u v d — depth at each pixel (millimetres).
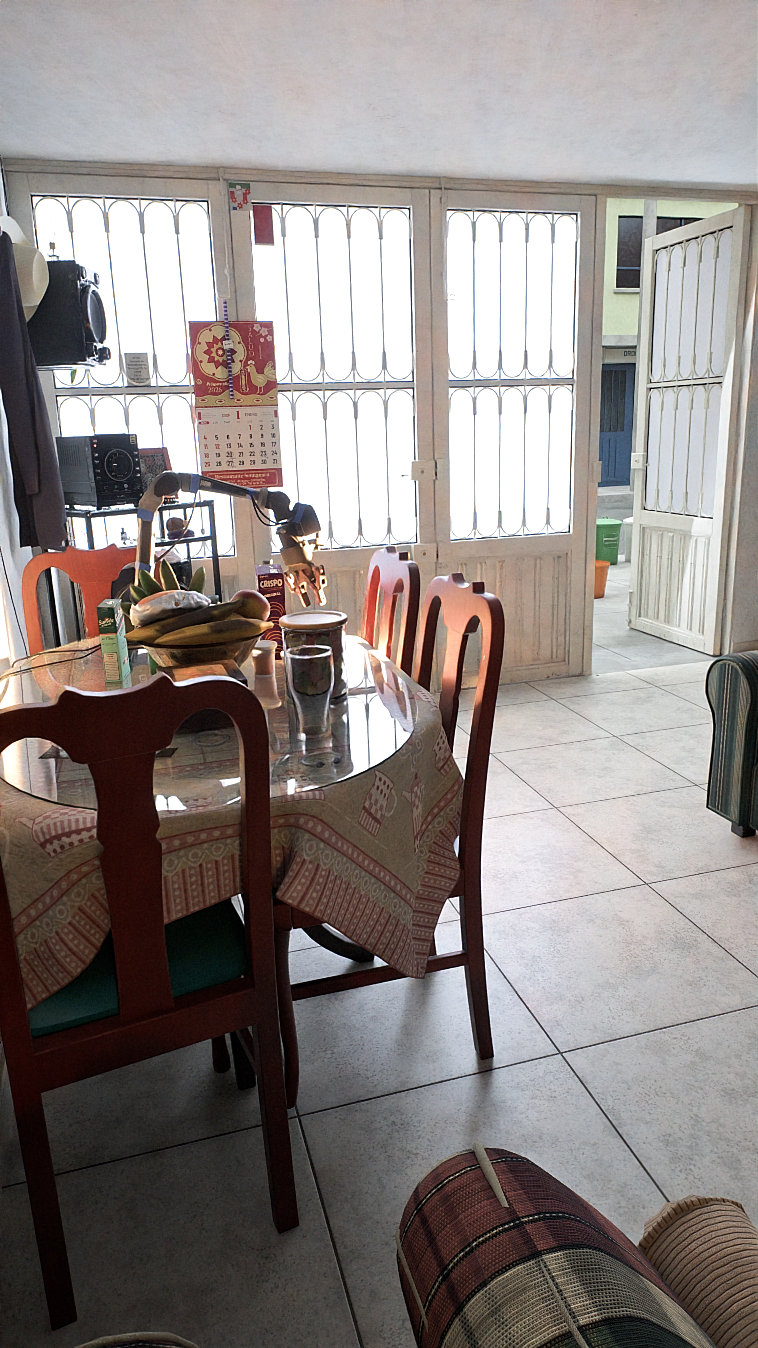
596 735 3810
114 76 2653
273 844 1389
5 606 2569
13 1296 1406
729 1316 788
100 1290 1411
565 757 3573
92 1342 749
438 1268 691
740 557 4786
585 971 2185
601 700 4280
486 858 2768
